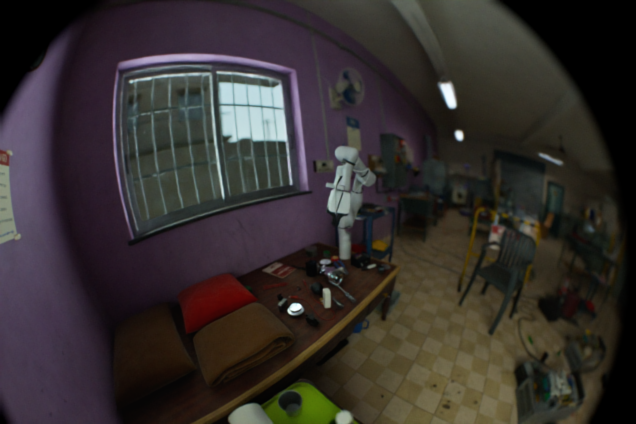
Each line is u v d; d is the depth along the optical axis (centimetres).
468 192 429.3
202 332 75.4
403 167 248.1
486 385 67.7
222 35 59.6
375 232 269.9
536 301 103.1
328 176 172.0
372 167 217.8
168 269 101.0
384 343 127.7
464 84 155.2
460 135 341.4
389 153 219.6
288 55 97.7
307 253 155.8
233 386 59.2
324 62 121.2
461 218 442.9
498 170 297.6
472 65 90.2
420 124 341.9
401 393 88.5
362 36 119.3
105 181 60.0
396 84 223.5
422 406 76.1
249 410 41.8
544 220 268.0
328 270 116.1
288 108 130.7
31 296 15.7
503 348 84.0
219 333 74.6
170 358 57.5
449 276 190.8
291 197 150.5
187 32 44.0
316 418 46.7
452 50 82.6
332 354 126.3
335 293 107.6
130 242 78.8
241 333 74.1
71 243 50.1
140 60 39.2
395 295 166.5
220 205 123.2
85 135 39.9
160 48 41.3
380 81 188.9
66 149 33.6
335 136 162.7
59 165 33.5
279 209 146.2
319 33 98.4
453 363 94.5
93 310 59.2
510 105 124.1
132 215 83.8
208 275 121.3
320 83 126.8
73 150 37.7
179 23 35.0
